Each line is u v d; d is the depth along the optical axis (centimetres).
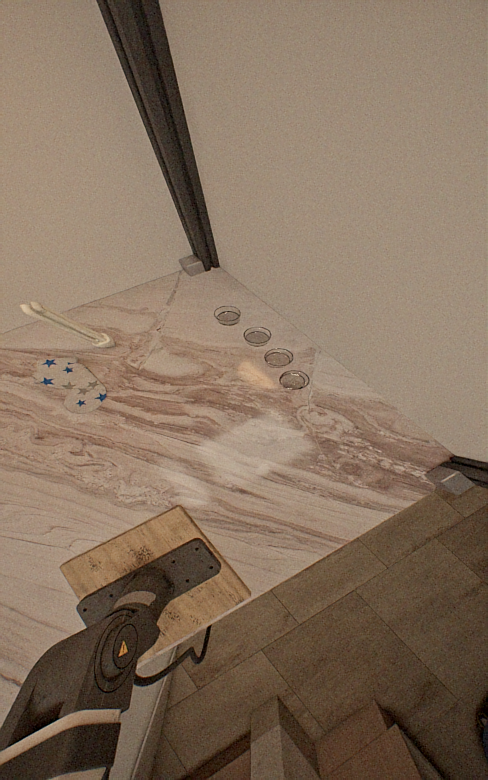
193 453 36.5
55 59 19.2
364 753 68.1
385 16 10.5
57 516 33.6
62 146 24.1
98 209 31.1
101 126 23.9
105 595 29.0
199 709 77.3
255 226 29.5
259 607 86.3
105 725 15.9
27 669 28.1
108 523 33.3
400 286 20.6
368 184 16.3
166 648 28.8
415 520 95.9
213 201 32.2
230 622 84.9
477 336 18.9
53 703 16.6
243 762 66.9
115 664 18.3
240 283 47.7
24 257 32.7
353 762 67.5
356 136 14.7
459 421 29.1
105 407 39.0
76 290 41.9
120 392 39.9
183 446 36.9
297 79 14.7
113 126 24.3
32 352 42.4
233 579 30.3
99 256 37.6
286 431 37.7
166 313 45.3
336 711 77.2
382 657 81.7
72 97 21.4
